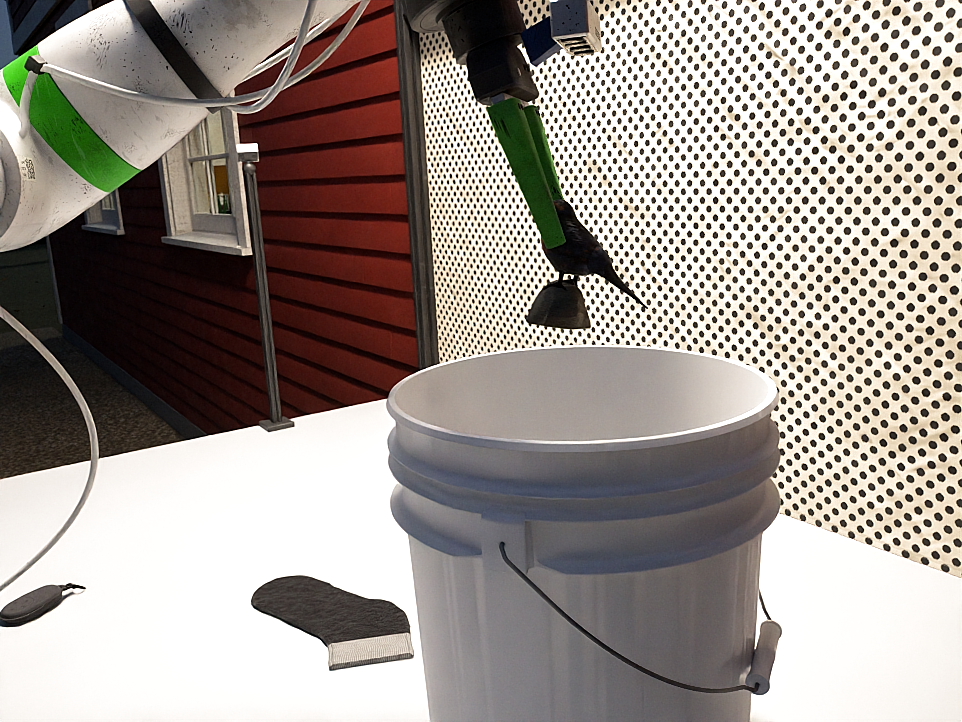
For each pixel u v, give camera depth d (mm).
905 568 1095
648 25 1345
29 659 986
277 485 1508
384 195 2306
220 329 3811
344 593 1089
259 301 1797
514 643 591
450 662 638
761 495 628
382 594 1097
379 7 2156
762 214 1224
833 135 1112
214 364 3991
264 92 719
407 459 626
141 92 678
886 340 1097
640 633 576
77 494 1513
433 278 2029
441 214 1958
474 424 807
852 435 1160
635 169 1420
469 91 1784
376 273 2420
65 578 1188
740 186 1248
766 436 624
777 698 847
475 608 601
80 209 732
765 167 1207
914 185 1034
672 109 1332
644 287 1447
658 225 1397
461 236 1902
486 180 1786
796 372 1219
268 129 2936
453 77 1826
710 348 1347
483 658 609
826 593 1043
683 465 554
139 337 5271
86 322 6947
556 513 553
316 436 1782
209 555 1238
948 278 1018
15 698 911
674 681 567
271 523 1342
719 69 1245
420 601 669
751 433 590
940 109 994
